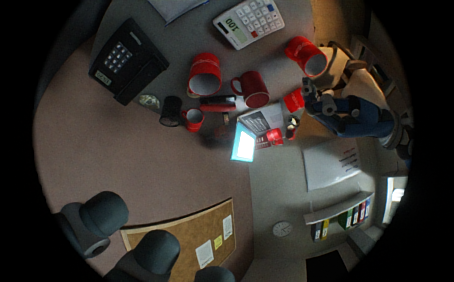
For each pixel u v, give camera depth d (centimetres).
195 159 65.3
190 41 20.5
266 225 109.1
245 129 62.8
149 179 35.8
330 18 28.5
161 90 34.7
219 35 19.9
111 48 11.6
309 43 15.3
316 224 60.1
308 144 121.9
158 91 34.9
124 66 17.7
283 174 127.8
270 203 121.1
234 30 17.5
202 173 66.9
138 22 11.5
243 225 92.8
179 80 32.1
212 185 71.9
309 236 67.5
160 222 30.7
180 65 26.9
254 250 95.1
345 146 86.6
